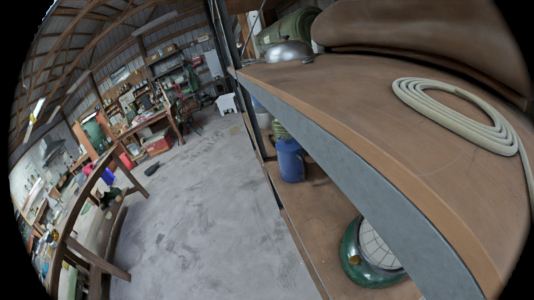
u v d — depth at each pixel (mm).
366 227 310
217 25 1048
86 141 1899
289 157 618
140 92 3711
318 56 446
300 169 662
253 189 1534
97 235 889
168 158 2478
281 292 746
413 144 53
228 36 501
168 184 1864
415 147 51
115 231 1243
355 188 83
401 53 258
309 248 449
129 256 974
